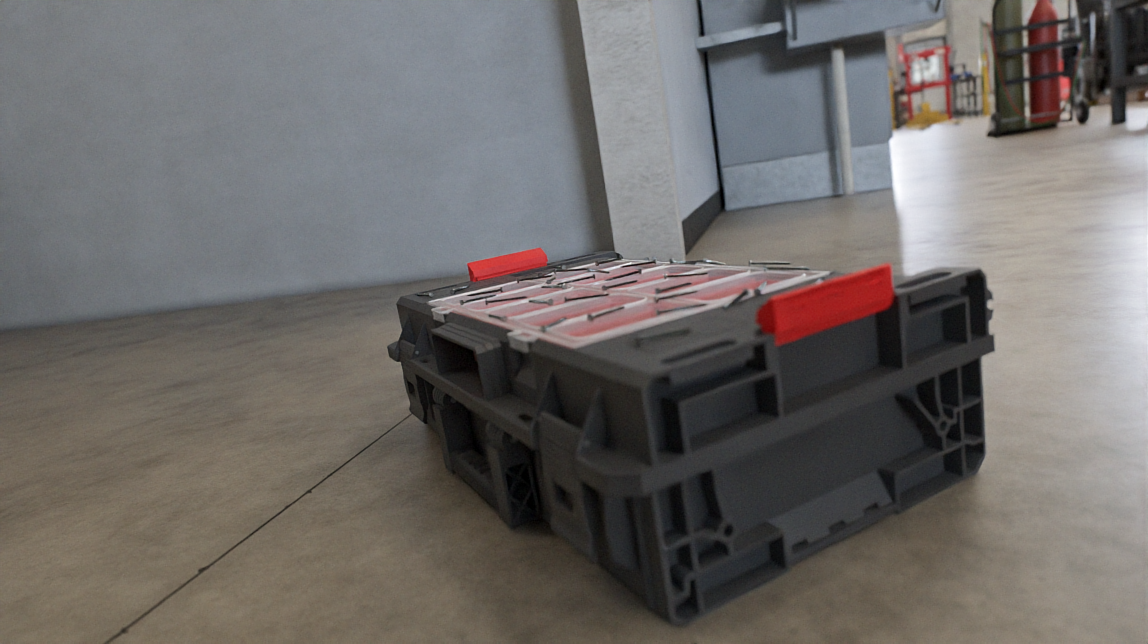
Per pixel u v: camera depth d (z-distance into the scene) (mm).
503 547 601
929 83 15231
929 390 563
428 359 804
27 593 660
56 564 711
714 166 3268
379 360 1388
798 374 505
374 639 504
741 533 501
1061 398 712
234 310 2600
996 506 542
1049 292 1095
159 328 2437
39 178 2944
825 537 520
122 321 2851
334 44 2460
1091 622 409
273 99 2572
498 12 2286
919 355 549
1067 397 712
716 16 3140
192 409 1245
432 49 2372
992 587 452
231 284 2815
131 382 1575
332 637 514
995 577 461
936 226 1892
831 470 537
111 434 1168
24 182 2970
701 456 444
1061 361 809
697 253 2117
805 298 473
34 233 3022
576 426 516
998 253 1433
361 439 938
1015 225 1715
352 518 705
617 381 444
